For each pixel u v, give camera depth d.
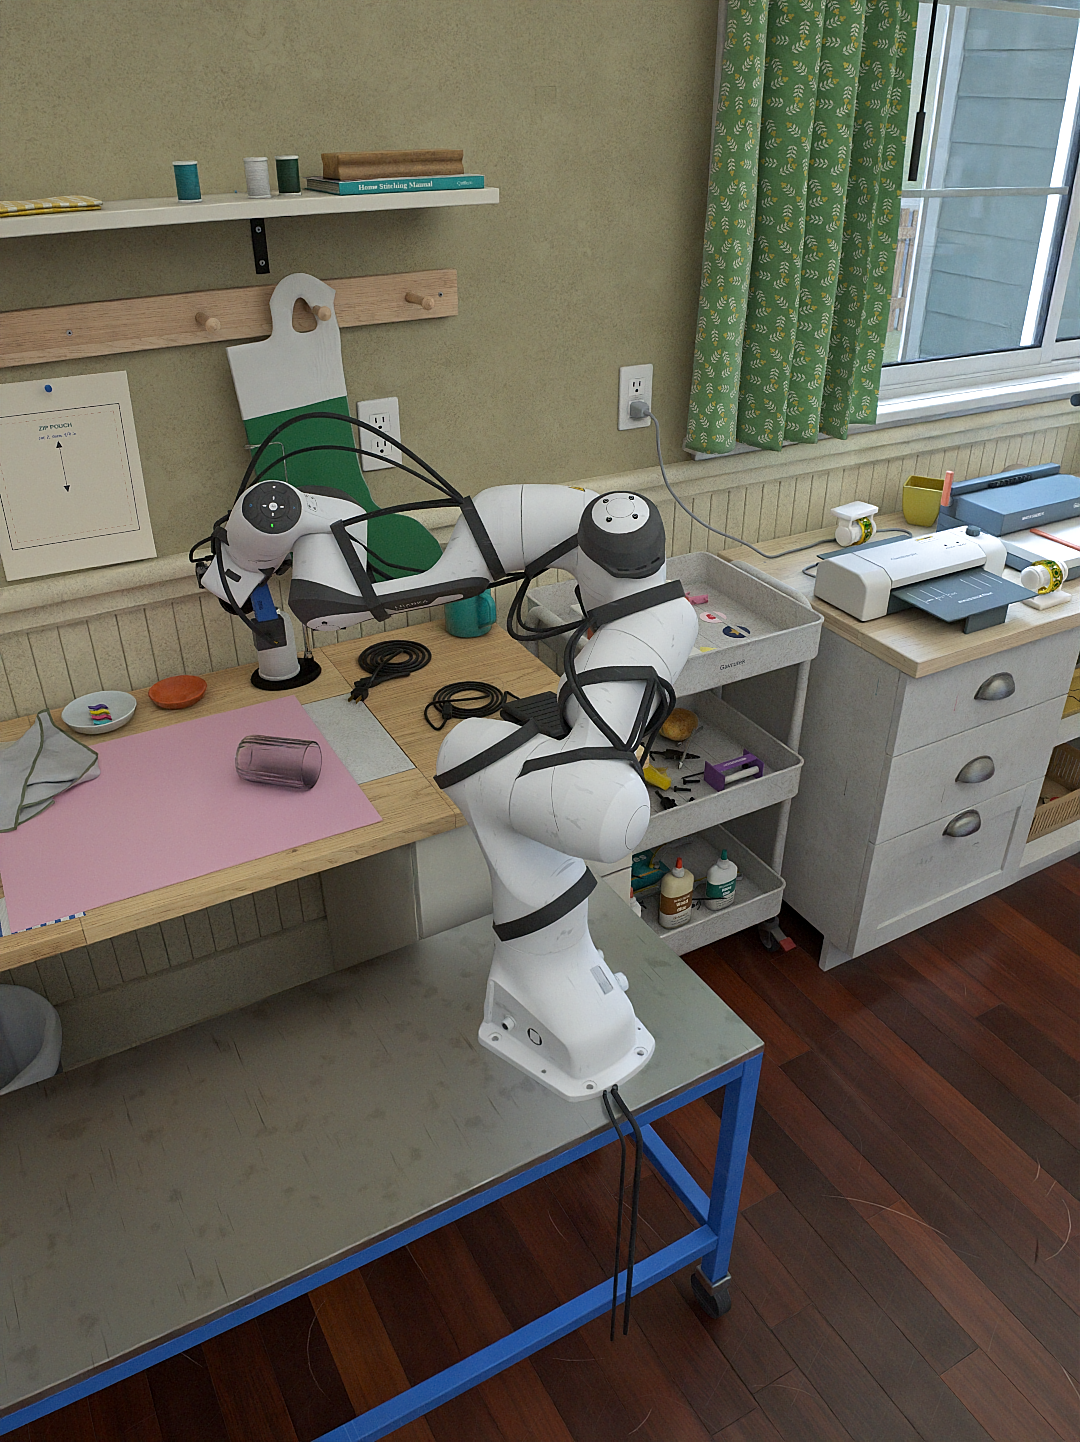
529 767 1.115
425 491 1.806
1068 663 2.012
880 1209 1.719
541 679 1.716
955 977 2.177
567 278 1.756
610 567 1.249
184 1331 0.985
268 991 2.111
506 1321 1.562
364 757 1.519
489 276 1.689
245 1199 1.099
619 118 1.673
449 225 1.621
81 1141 1.158
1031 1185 1.751
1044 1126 1.854
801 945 2.264
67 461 1.505
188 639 1.717
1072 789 2.563
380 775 1.479
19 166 1.316
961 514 2.159
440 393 1.739
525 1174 1.153
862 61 1.736
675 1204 1.733
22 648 1.593
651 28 1.630
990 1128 1.853
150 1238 1.058
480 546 1.346
